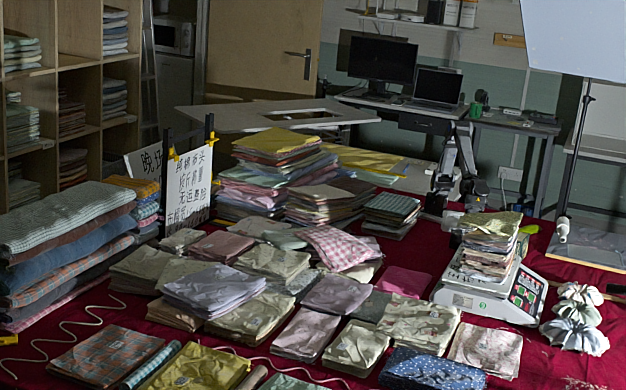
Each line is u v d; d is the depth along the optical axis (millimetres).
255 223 2660
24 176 3876
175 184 2580
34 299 2023
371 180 3560
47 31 3601
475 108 5171
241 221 2672
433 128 5313
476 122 5164
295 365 1966
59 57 3922
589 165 5454
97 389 1777
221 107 4735
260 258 2375
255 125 4374
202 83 5821
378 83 5656
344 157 3907
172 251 2433
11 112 3469
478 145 5652
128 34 4255
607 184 5443
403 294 2384
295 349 1996
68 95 4079
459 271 2396
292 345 2011
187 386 1787
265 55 5499
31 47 3535
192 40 5869
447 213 2677
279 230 2580
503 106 5565
